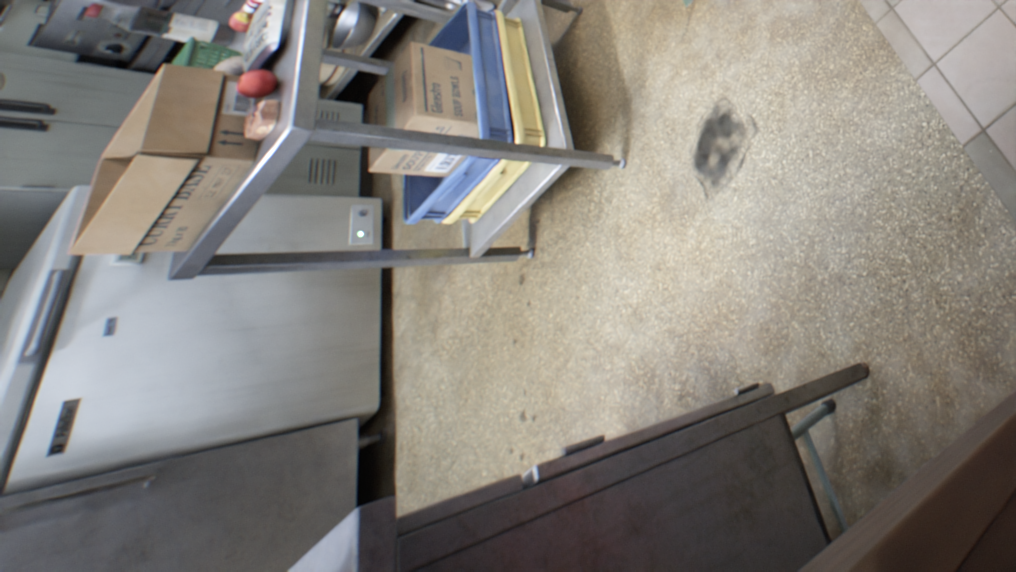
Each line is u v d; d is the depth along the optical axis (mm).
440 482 1732
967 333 1073
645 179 1667
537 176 1611
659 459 707
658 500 674
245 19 1383
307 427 1802
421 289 2123
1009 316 1044
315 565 486
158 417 1582
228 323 1814
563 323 1662
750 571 698
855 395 1148
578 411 1526
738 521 730
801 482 842
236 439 1667
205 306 1801
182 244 1165
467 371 1829
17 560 1279
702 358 1369
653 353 1453
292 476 1672
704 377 1350
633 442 699
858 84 1375
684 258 1496
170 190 1072
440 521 529
